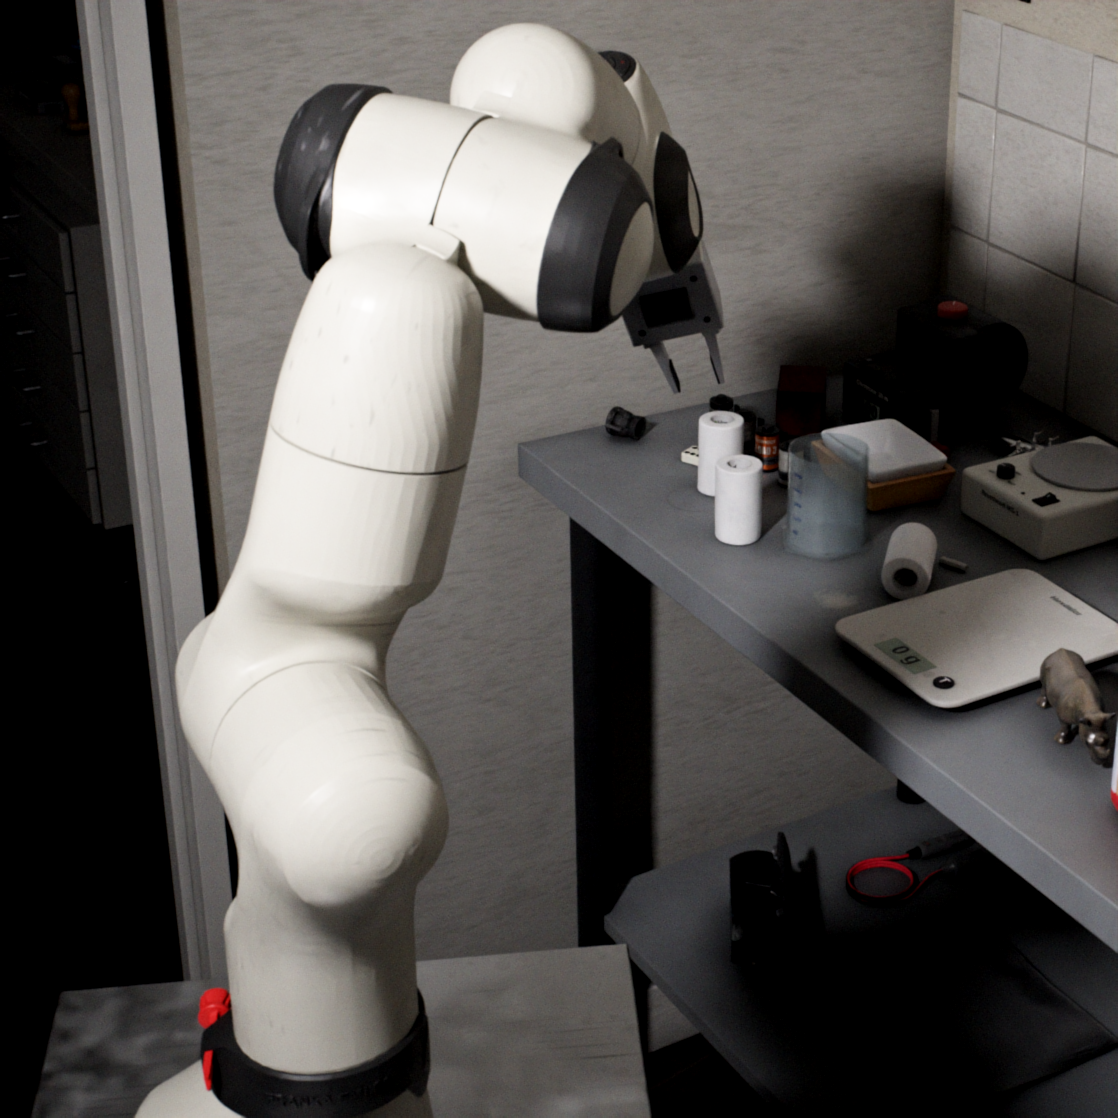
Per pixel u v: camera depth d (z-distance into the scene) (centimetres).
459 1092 150.6
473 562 230.8
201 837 223.3
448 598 230.6
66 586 373.2
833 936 244.9
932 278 254.2
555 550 236.5
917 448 219.8
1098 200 227.9
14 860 300.7
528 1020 157.9
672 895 250.4
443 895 244.4
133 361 204.4
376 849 117.7
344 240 121.6
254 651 125.2
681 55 223.5
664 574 205.0
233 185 200.5
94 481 378.7
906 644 187.5
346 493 117.9
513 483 230.2
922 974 238.5
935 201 250.3
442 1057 153.8
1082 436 235.4
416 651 230.6
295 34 198.8
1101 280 230.2
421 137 122.8
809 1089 221.5
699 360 238.7
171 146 201.3
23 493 405.4
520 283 123.1
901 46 239.6
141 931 287.8
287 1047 130.1
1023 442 228.4
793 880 254.3
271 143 201.2
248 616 124.1
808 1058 225.8
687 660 253.1
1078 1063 227.0
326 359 116.7
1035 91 232.6
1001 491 209.8
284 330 208.6
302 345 117.8
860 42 236.1
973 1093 221.1
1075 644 189.0
